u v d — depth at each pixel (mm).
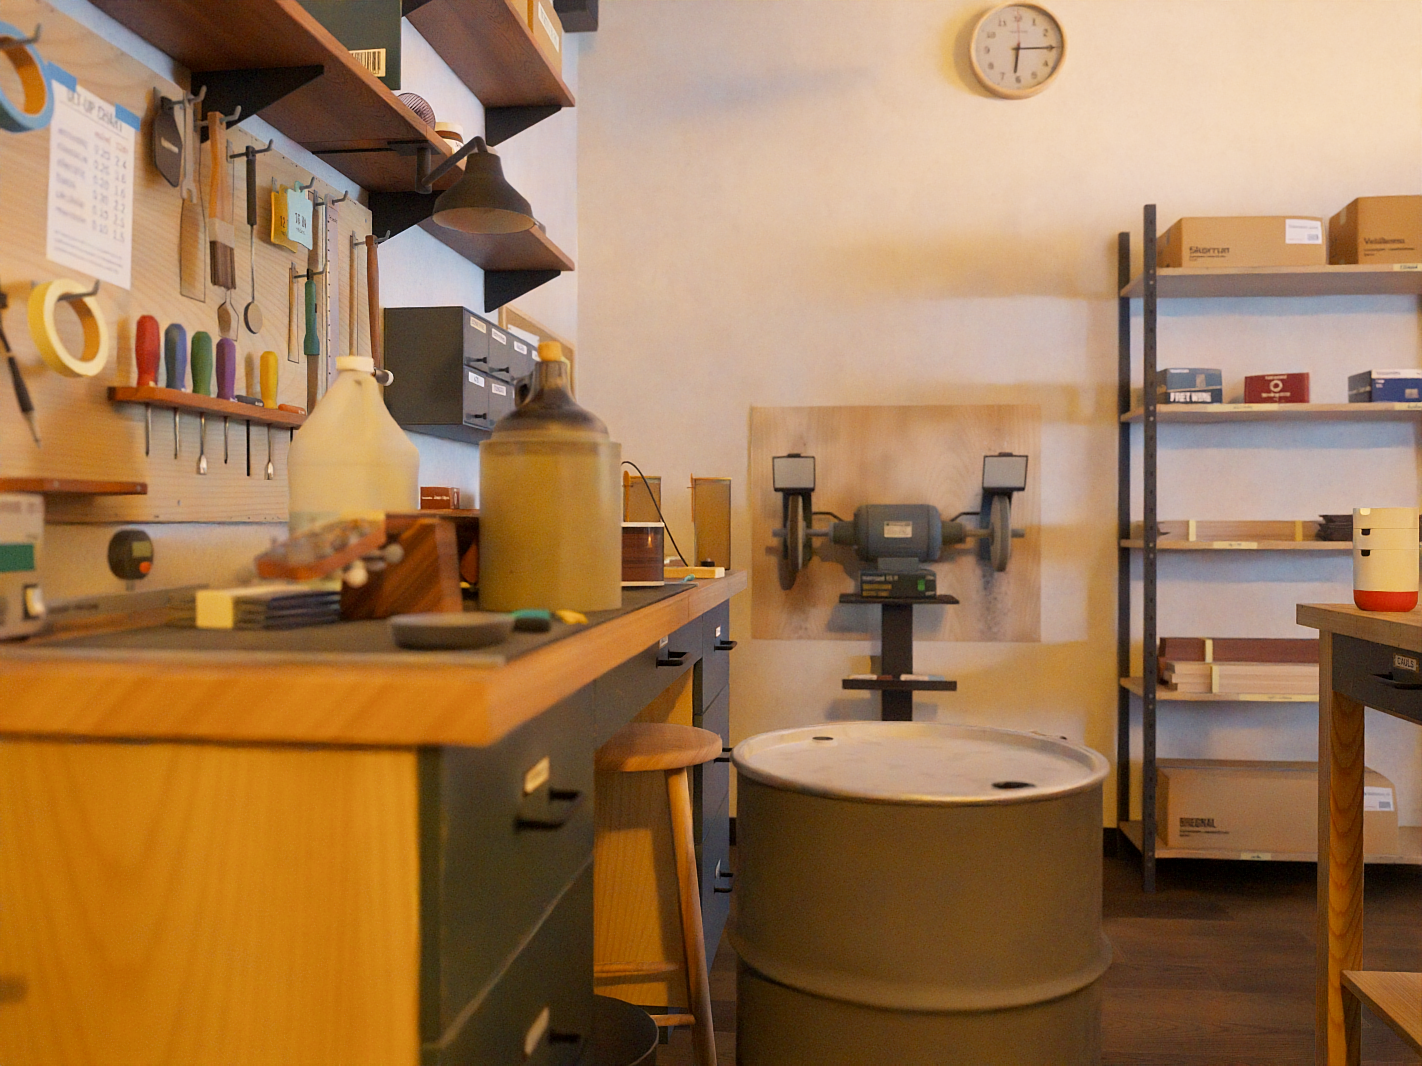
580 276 3799
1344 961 2097
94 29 1371
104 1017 863
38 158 1255
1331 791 2100
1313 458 3537
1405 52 3504
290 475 1382
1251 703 3559
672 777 1968
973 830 1267
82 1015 865
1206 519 3574
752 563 3730
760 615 3727
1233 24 3562
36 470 1255
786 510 3638
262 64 1550
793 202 3719
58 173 1286
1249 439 3559
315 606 1177
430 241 2481
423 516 1269
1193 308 3578
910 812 1270
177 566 1549
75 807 865
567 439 1336
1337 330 3529
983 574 3646
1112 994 2545
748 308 3736
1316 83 3534
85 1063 864
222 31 1444
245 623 1120
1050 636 3629
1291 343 3544
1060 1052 1310
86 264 1335
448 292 2593
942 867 1266
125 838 860
